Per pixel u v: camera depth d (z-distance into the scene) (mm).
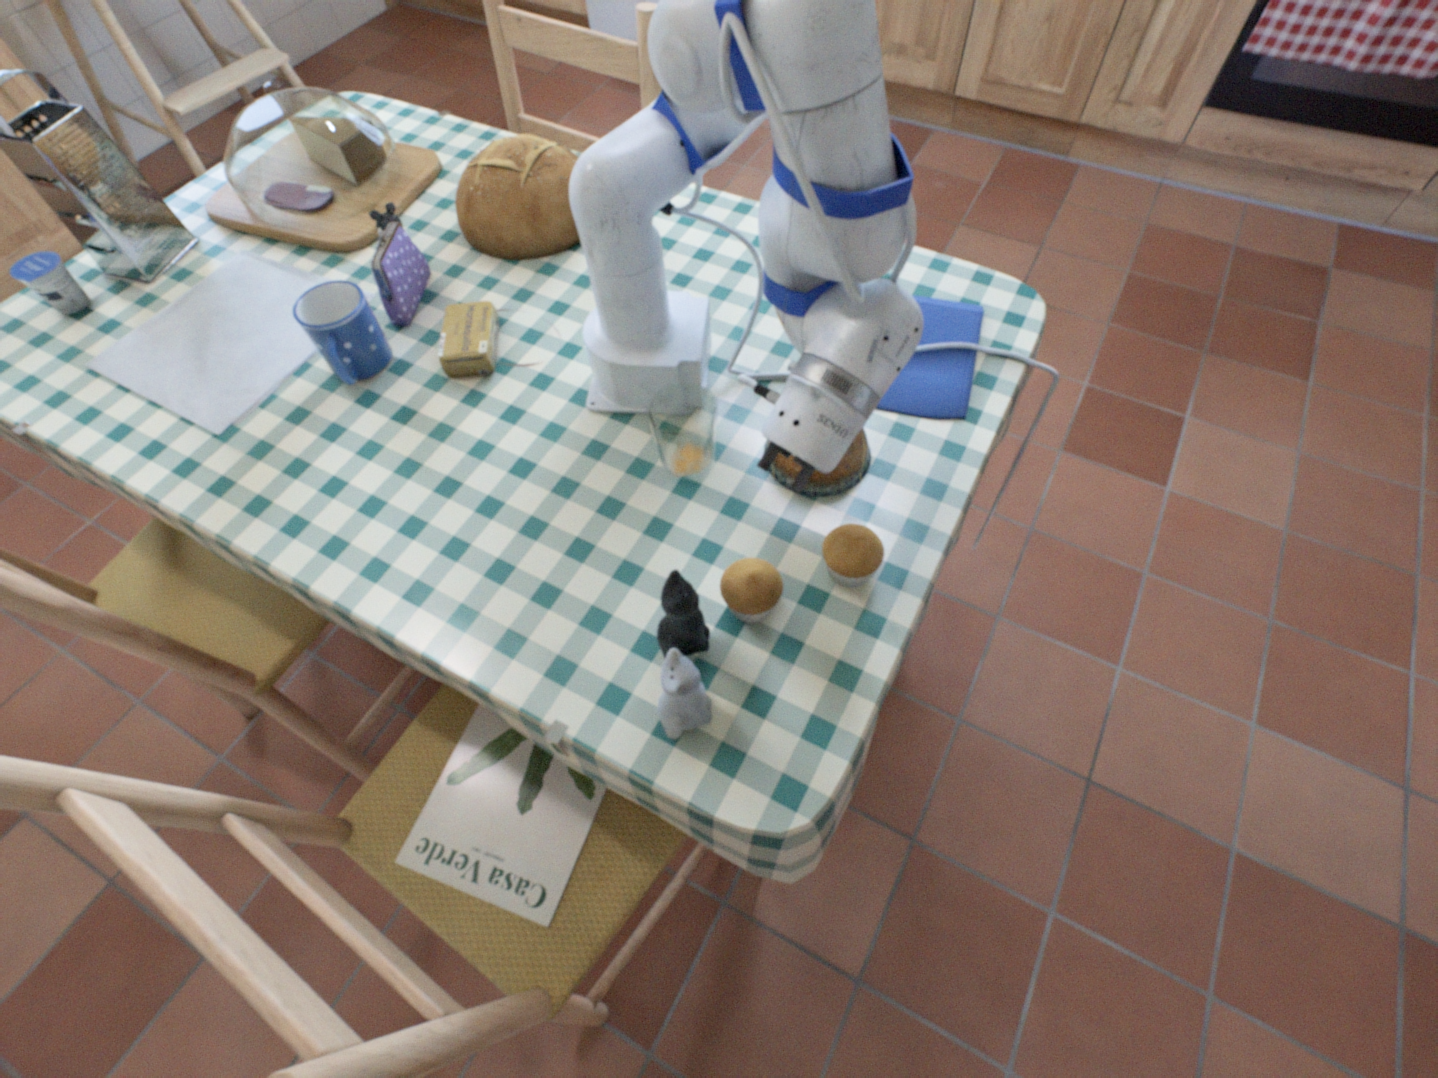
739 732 650
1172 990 1158
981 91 2284
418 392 889
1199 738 1367
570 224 1001
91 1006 1207
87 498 1781
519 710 669
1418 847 1256
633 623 711
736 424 841
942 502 772
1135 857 1263
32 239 1967
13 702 1501
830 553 692
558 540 766
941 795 1332
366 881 1291
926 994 1168
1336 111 1888
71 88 2367
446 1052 556
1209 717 1387
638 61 1153
